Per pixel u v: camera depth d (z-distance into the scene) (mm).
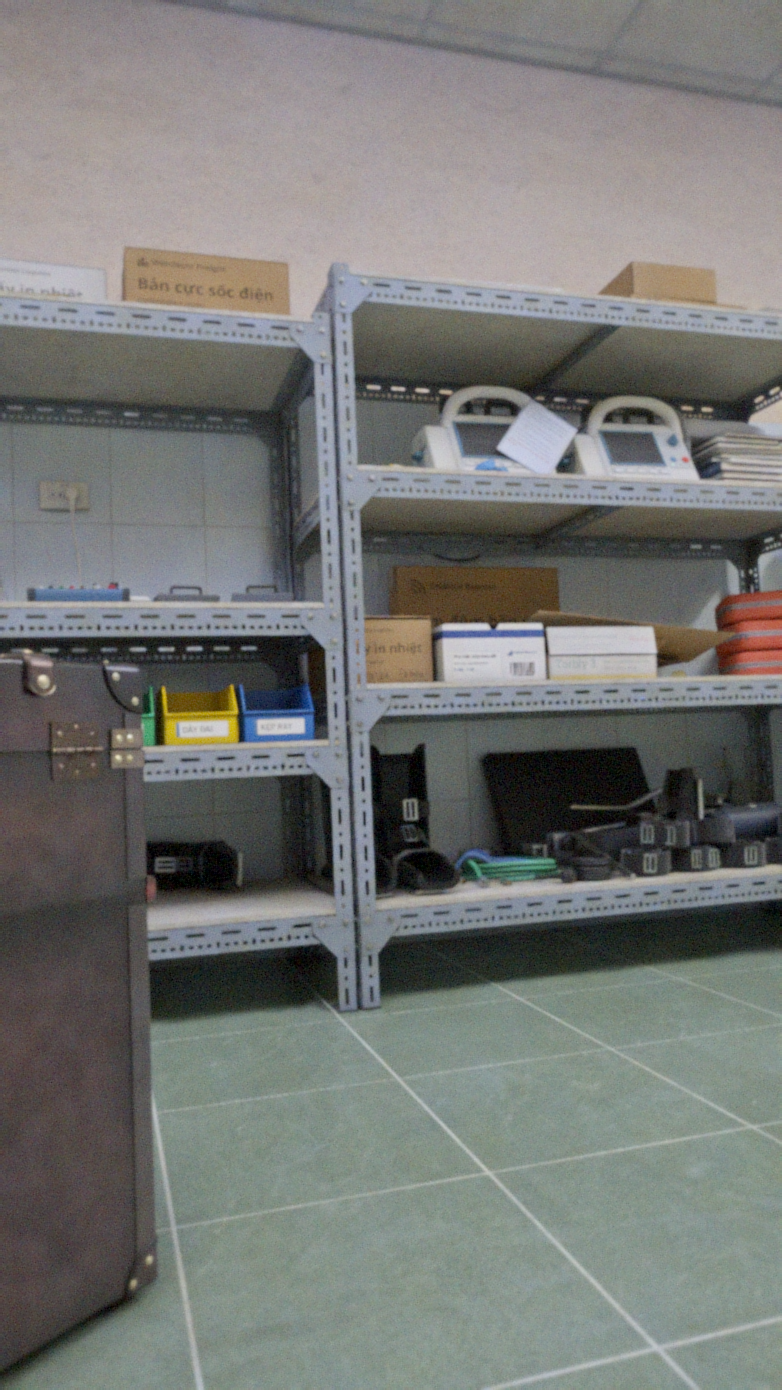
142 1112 1014
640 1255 1050
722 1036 1809
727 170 3338
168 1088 1653
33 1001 919
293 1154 1356
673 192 3270
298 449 2783
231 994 2295
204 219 2811
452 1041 1850
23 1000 910
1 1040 889
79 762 980
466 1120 1453
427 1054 1777
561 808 2834
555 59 3138
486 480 2276
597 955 2548
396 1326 939
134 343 2253
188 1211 1198
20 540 2603
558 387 2974
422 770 2476
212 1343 924
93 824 991
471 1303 972
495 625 2384
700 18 2987
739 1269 1014
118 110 2765
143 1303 998
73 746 977
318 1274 1039
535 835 2767
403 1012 2071
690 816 2579
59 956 946
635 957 2505
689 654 2779
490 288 2316
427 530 2817
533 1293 986
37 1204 907
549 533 2870
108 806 1008
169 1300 1001
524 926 2923
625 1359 874
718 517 2810
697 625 3169
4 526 2594
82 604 2001
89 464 2668
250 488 2789
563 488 2330
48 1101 924
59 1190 927
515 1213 1156
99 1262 959
